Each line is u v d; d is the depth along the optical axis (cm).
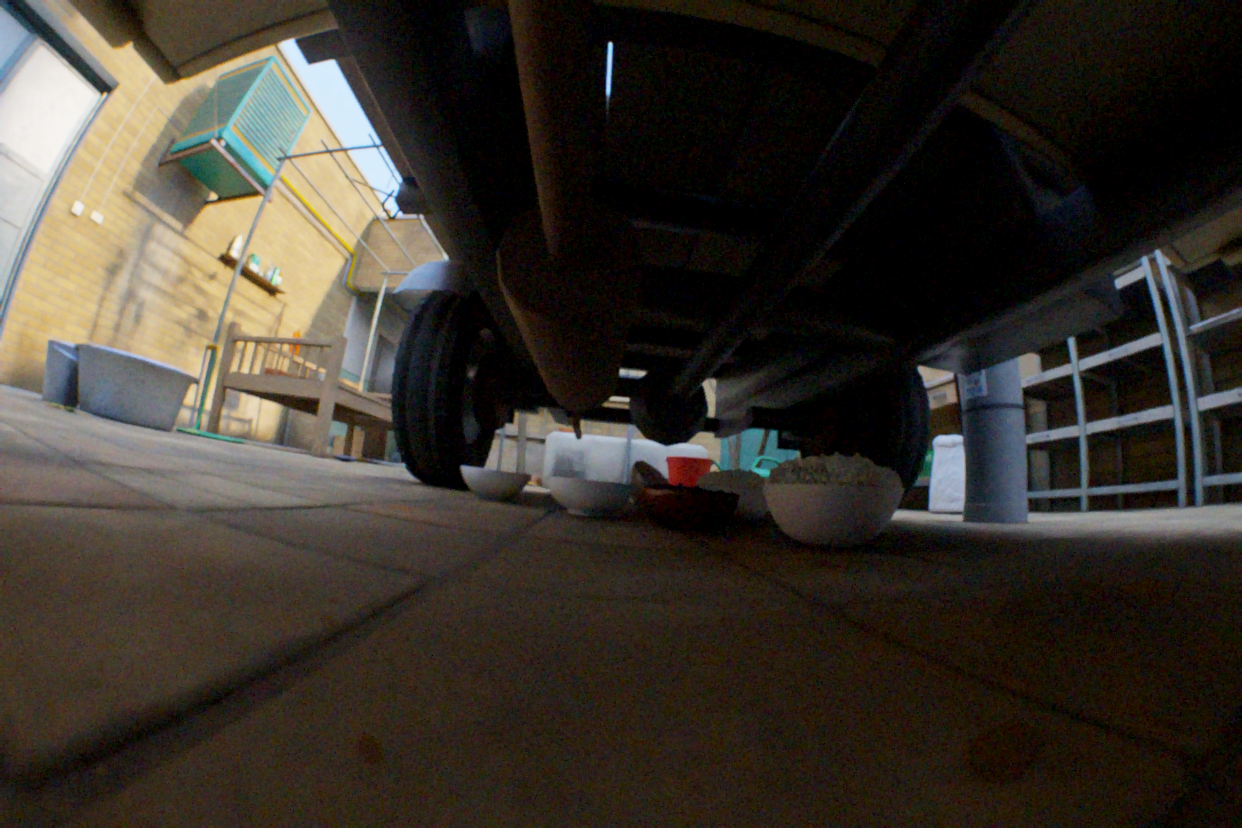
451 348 98.7
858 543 42.4
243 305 340.2
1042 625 11.5
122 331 195.4
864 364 83.4
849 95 53.9
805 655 12.6
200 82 199.0
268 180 256.8
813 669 11.3
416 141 31.7
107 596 6.1
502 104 42.6
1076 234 30.8
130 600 6.7
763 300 52.8
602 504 70.5
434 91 26.5
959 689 8.3
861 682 10.0
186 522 16.3
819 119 60.8
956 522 97.2
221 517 20.7
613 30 44.0
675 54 53.2
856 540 41.6
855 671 10.8
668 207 86.5
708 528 57.9
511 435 516.0
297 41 39.6
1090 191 27.2
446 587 17.6
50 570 5.1
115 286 180.8
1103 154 22.1
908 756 5.9
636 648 13.1
